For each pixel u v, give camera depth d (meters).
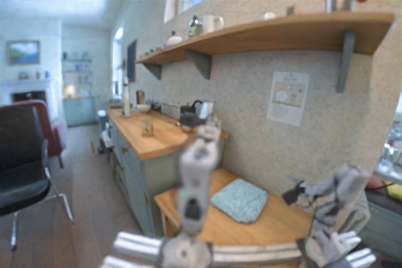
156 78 1.253
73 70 2.918
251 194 0.531
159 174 0.537
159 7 1.136
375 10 0.219
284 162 0.575
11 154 0.646
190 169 0.239
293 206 0.501
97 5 1.927
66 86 2.728
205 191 0.249
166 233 0.569
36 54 1.973
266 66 0.563
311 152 0.484
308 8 0.374
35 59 1.994
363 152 0.342
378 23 0.145
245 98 0.674
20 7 1.178
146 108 1.035
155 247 0.302
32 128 0.775
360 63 0.307
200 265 0.250
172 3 1.076
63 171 1.441
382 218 0.648
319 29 0.262
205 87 0.865
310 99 0.459
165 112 1.032
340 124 0.393
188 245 0.248
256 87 0.619
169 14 1.103
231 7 0.612
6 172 0.579
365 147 0.336
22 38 1.647
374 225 0.691
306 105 0.474
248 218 0.430
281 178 0.594
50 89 2.415
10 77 1.720
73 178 1.369
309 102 0.464
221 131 0.750
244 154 0.732
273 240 0.363
